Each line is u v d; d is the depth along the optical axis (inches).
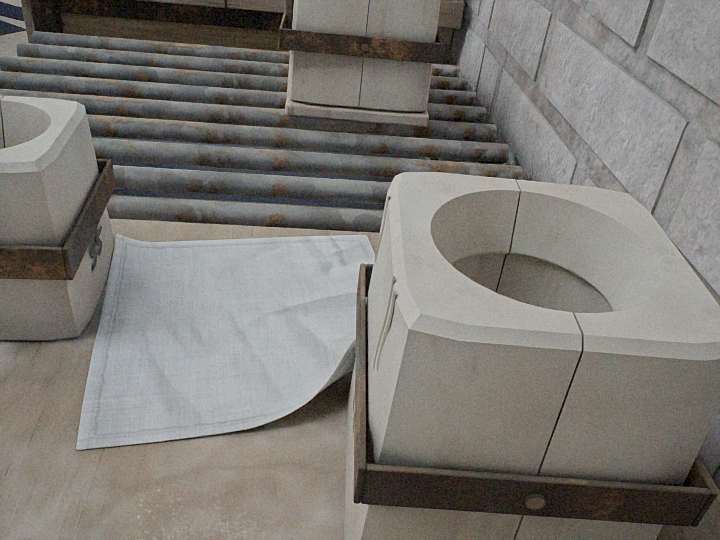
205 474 13.17
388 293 9.94
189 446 13.70
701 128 16.67
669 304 9.47
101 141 25.53
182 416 14.30
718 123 16.01
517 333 8.62
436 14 27.47
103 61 34.74
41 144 14.36
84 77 31.08
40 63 32.46
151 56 34.90
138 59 34.81
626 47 20.71
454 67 38.62
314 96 29.02
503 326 8.64
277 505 12.74
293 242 20.65
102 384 14.84
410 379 9.08
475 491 9.87
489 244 12.37
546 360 8.72
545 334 8.64
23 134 16.40
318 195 24.55
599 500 9.97
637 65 19.97
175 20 40.03
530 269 12.81
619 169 20.49
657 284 10.05
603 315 9.08
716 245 15.69
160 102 29.47
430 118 32.86
